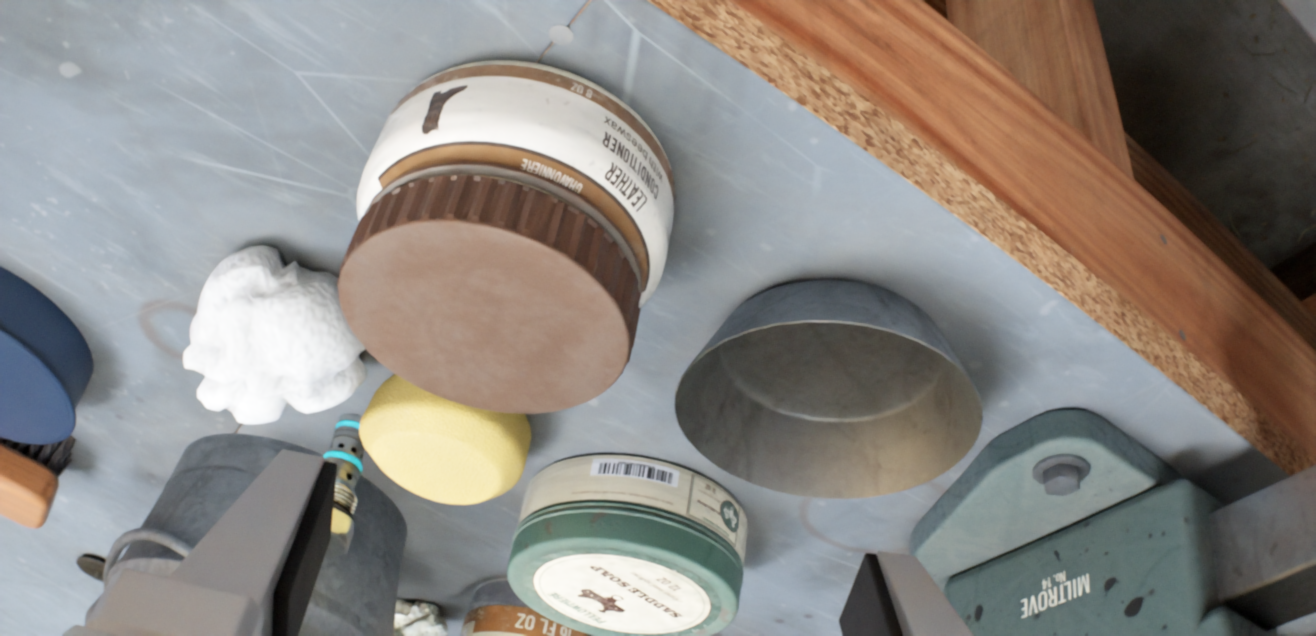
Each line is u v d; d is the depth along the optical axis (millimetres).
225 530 136
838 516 485
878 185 335
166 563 453
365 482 520
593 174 301
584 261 289
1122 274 434
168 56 334
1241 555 370
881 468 413
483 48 317
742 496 483
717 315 393
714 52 307
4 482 509
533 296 297
